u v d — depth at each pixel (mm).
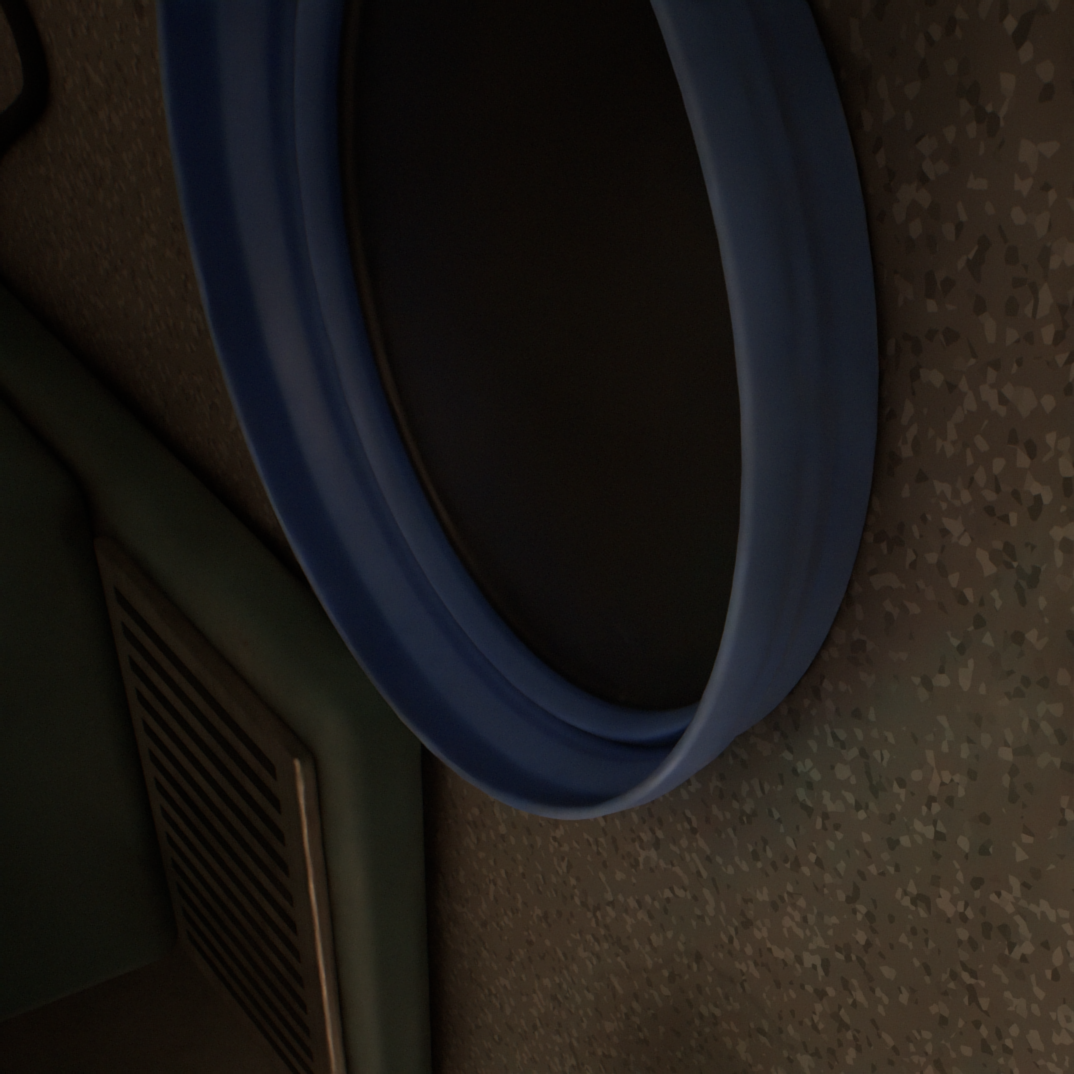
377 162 272
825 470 197
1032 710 209
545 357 252
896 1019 266
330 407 302
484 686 301
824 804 256
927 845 239
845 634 233
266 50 262
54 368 413
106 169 372
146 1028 619
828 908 268
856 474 206
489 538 298
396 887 379
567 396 253
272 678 344
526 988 388
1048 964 229
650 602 263
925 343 196
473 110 241
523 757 289
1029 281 180
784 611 207
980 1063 253
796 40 181
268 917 404
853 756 244
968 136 178
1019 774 216
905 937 254
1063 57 164
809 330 182
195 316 369
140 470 385
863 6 181
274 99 269
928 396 199
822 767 252
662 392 234
